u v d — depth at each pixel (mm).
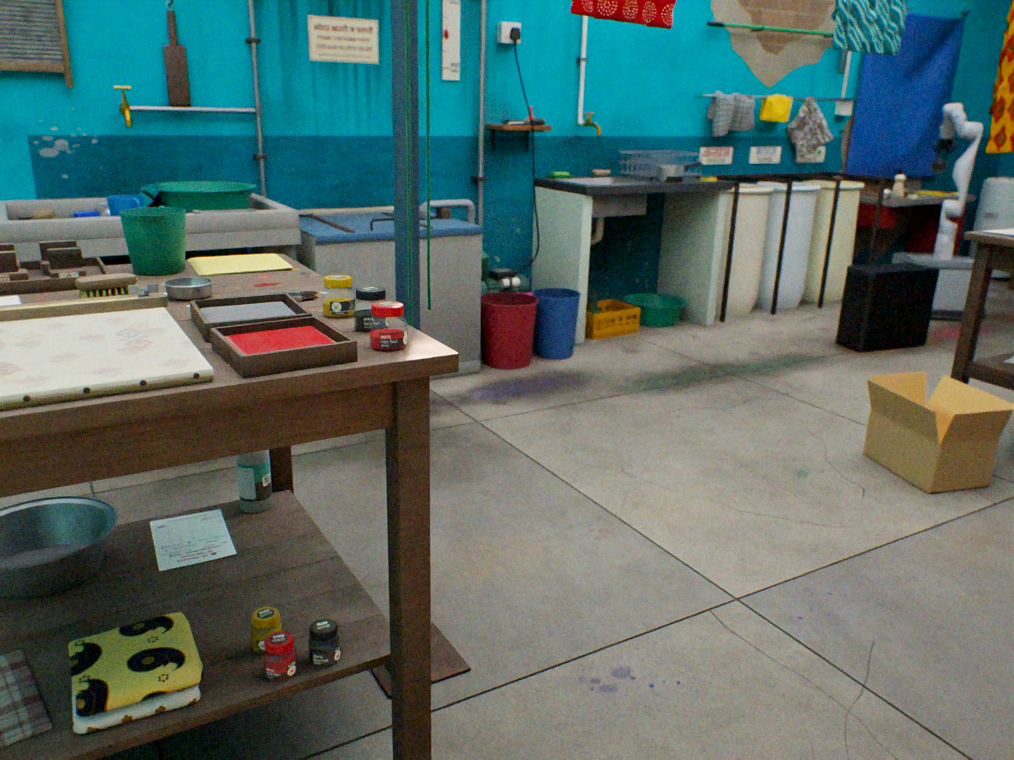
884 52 2320
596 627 1858
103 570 1553
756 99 4701
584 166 4247
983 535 2307
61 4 2907
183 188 3197
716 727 1568
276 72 3369
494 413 3114
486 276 3862
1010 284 5521
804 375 3650
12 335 1102
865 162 5250
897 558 2177
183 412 972
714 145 4642
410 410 1160
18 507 1602
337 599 1482
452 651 1752
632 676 1701
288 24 3339
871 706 1634
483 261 3825
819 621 1901
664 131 4439
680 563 2127
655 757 1492
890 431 2688
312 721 1557
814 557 2172
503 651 1769
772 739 1542
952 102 5581
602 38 4085
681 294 4556
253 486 1759
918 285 4001
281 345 1086
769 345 4097
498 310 3525
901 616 1928
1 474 930
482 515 2346
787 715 1604
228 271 1603
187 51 3185
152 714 1190
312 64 3430
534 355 3838
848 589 2031
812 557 2171
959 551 2220
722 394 3383
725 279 4447
